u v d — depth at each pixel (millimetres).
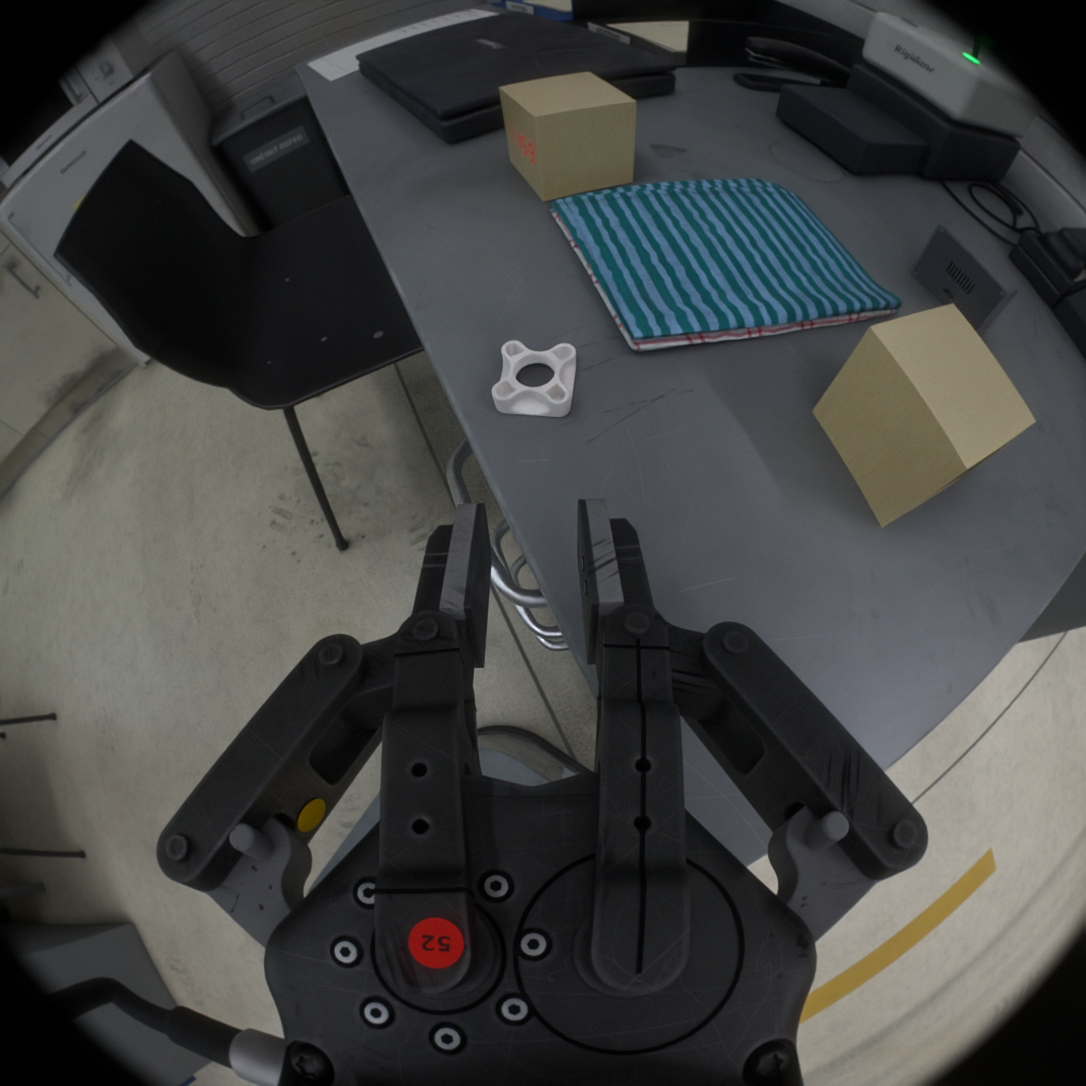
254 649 955
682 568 187
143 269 426
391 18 971
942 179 263
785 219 233
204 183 861
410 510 1017
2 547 1157
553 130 211
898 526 183
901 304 220
